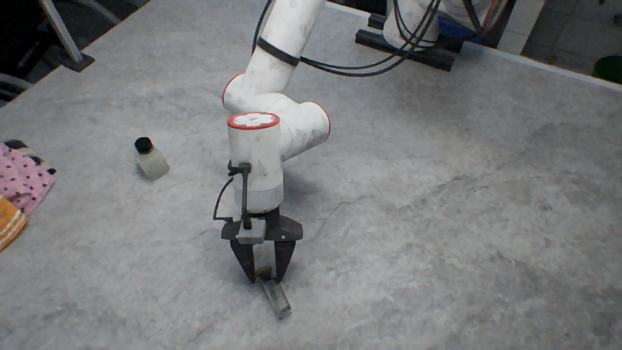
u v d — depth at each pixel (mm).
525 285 752
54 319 721
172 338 701
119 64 1136
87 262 785
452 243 804
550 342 693
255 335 703
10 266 781
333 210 851
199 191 881
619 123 992
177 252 796
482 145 953
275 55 695
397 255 789
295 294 745
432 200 864
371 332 704
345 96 1054
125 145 960
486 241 806
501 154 937
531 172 906
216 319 719
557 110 1019
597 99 1041
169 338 701
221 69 1121
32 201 855
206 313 726
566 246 798
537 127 985
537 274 765
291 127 654
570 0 2096
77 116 1017
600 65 2127
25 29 1778
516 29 1716
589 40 2189
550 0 2138
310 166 919
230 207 856
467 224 829
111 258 790
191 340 698
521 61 1137
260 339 699
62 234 821
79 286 757
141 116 1016
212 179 900
